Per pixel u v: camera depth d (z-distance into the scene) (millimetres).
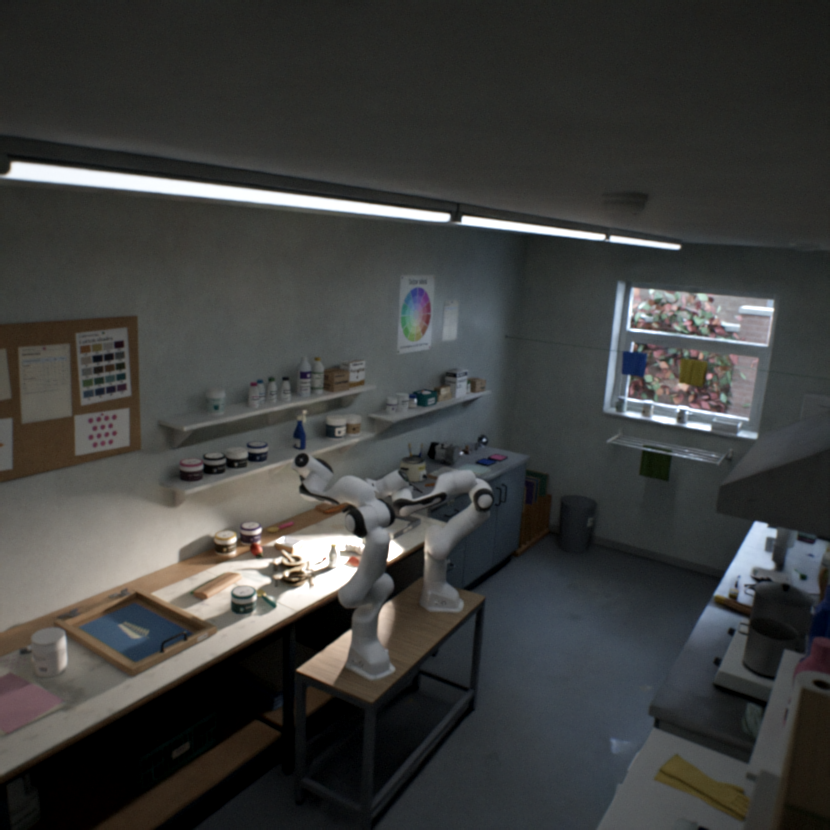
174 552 3470
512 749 3558
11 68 655
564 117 777
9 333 2611
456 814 3119
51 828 2629
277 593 3242
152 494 3302
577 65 558
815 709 774
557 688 4088
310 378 3889
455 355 5434
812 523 2161
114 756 2923
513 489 5420
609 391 6031
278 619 3019
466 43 516
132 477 3194
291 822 3020
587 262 5866
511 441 6517
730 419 5626
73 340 2831
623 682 4176
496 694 4004
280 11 463
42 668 2502
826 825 616
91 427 2962
